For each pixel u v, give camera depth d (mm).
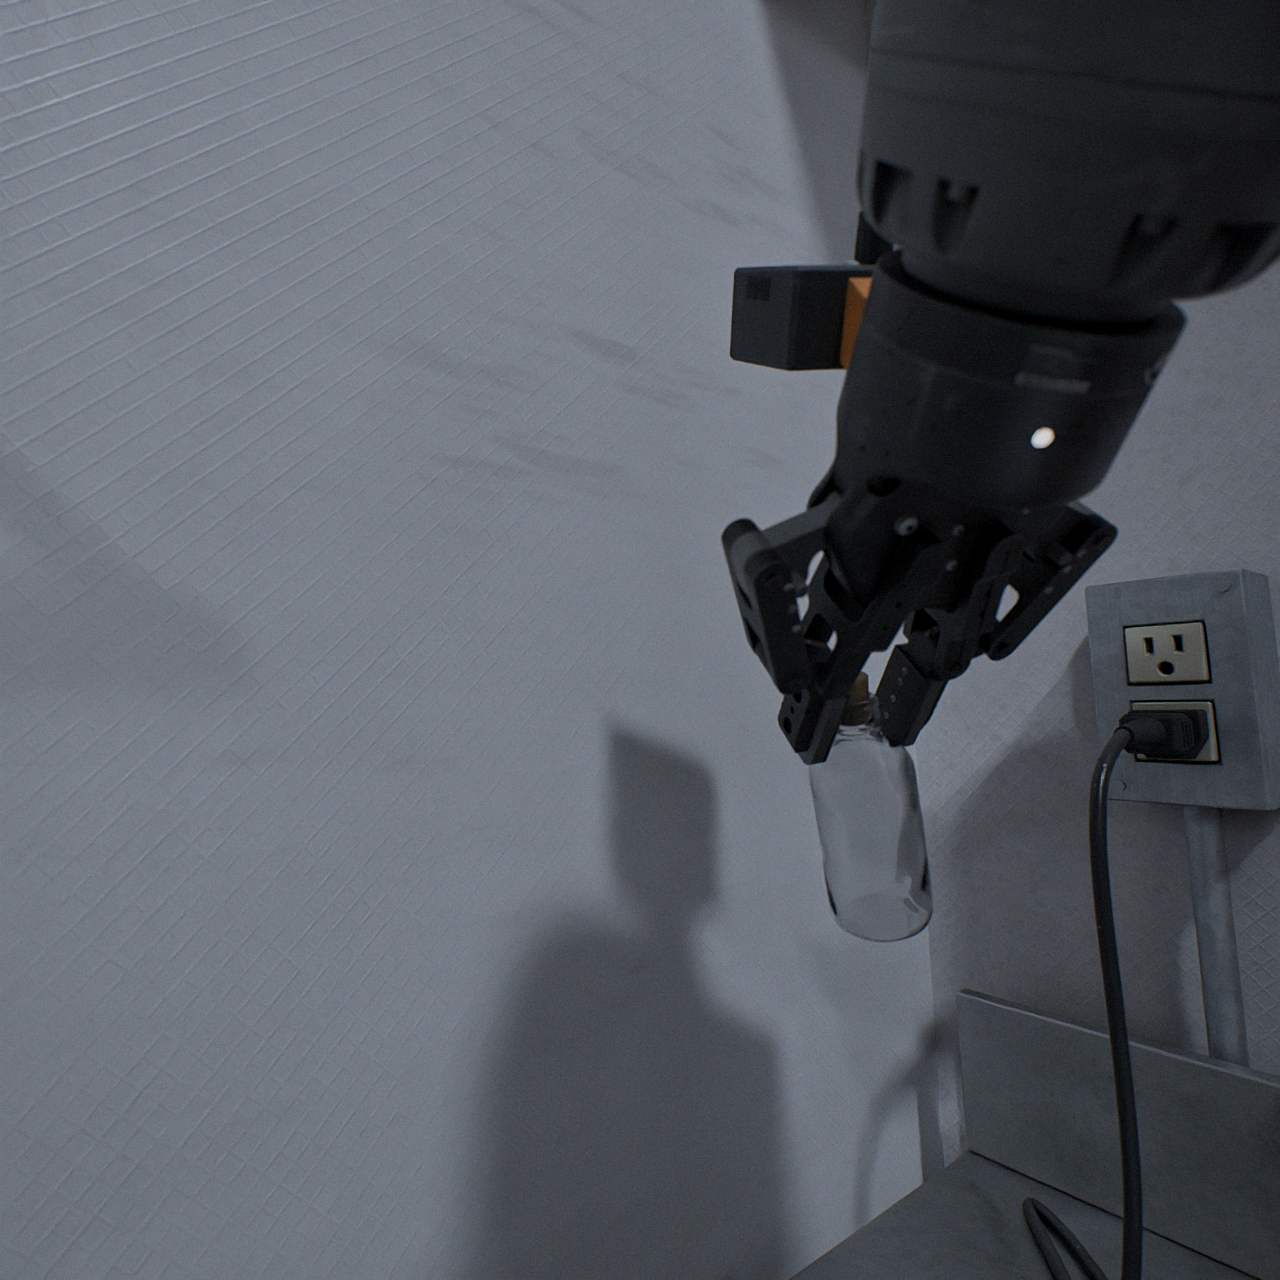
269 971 282
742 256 492
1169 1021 424
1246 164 139
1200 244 149
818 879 472
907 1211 411
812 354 254
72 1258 240
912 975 519
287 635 298
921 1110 509
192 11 302
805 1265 430
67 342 265
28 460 255
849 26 604
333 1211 286
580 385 400
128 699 264
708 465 452
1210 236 153
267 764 289
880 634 245
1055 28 135
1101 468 199
